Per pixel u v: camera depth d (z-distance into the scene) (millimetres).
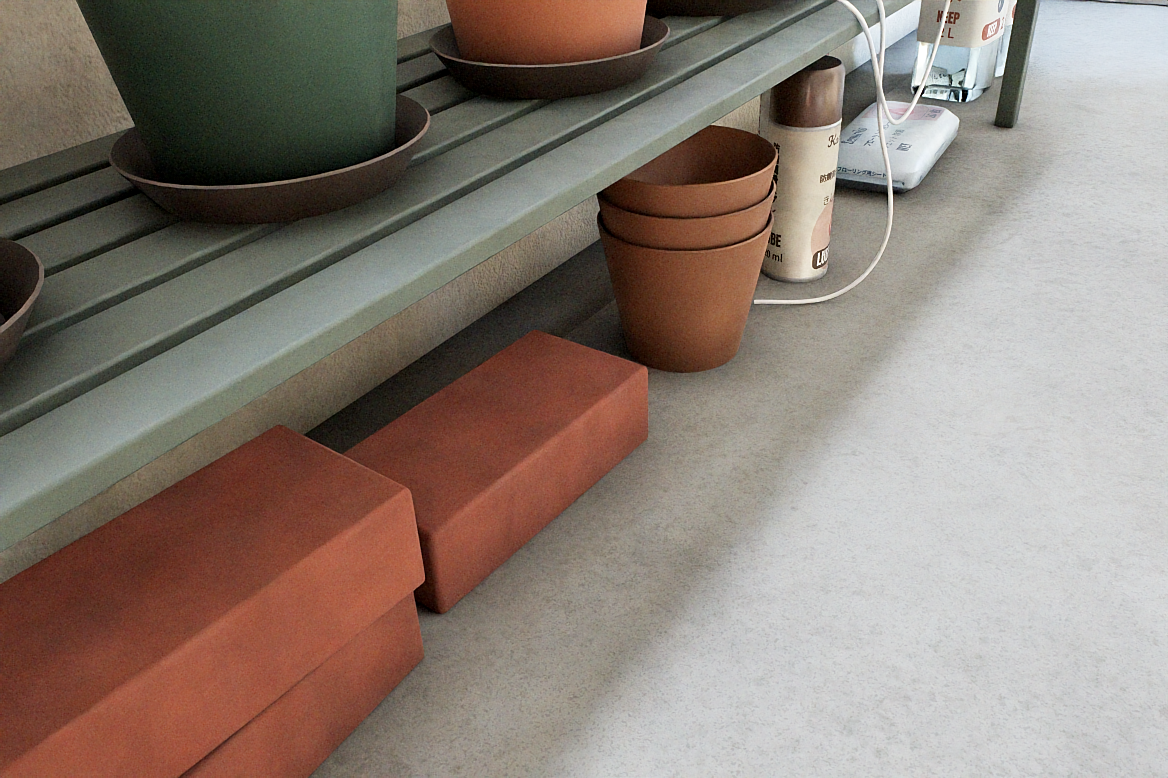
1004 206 1024
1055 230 971
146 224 447
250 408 732
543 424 622
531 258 977
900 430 704
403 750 495
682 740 493
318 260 411
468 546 568
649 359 784
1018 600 563
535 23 558
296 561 435
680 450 695
